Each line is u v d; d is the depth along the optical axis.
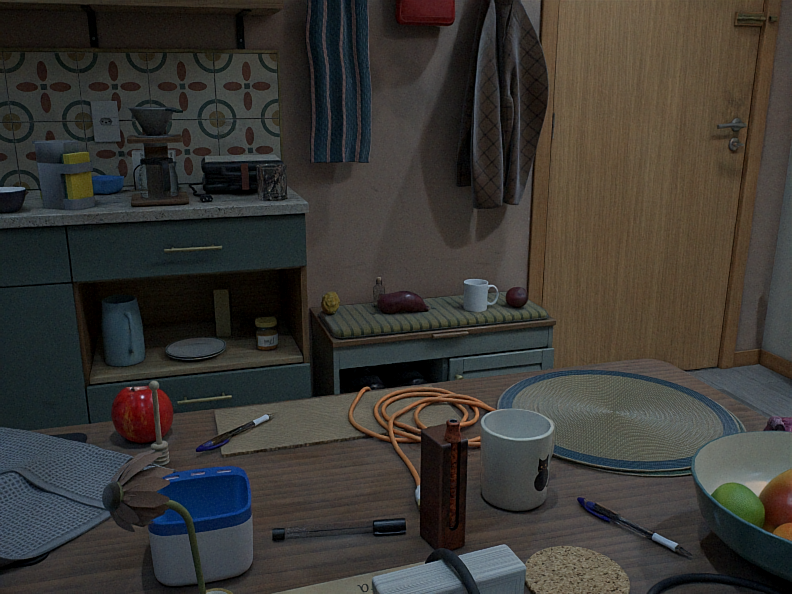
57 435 1.027
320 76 2.401
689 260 3.113
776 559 0.680
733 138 3.009
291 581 0.736
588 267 2.983
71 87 2.280
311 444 1.005
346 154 2.493
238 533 0.721
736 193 3.090
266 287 2.607
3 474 0.888
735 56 2.918
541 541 0.799
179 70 2.353
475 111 2.517
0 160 2.277
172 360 2.230
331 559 0.770
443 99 2.630
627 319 3.103
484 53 2.495
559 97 2.754
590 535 0.810
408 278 2.773
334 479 0.922
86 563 0.763
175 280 2.512
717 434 1.021
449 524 0.775
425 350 2.455
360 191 2.633
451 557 0.557
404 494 0.889
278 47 2.428
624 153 2.893
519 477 0.836
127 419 0.982
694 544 0.794
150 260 2.039
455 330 2.453
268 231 2.110
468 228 2.788
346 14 2.400
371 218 2.671
